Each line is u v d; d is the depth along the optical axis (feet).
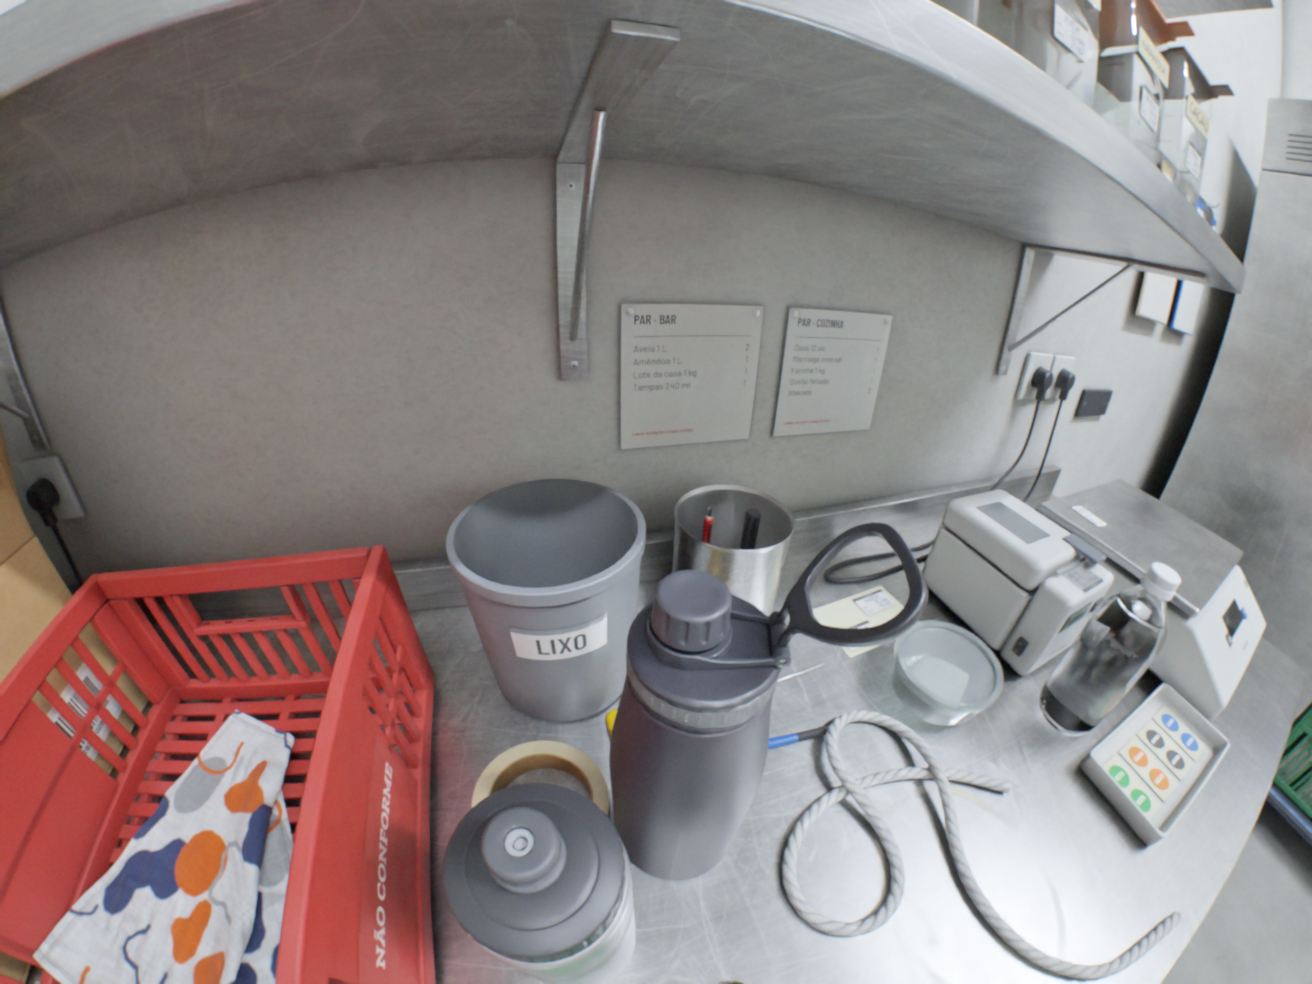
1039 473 2.232
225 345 1.019
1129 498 1.664
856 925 0.658
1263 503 1.971
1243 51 1.245
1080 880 0.626
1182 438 3.352
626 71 0.476
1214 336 2.721
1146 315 2.008
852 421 1.749
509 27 0.362
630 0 0.321
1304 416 1.589
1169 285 1.985
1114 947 0.453
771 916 0.720
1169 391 2.732
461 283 1.168
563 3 0.322
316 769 0.503
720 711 0.510
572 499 1.355
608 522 1.333
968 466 2.139
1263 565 1.952
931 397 1.834
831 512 1.887
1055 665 1.266
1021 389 1.967
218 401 1.078
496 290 1.205
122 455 1.015
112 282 0.800
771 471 1.768
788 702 1.259
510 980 0.585
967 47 0.370
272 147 0.599
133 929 0.389
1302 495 1.636
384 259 1.074
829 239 1.383
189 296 0.919
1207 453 2.467
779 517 1.459
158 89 0.268
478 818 0.442
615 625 1.080
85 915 0.340
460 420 1.349
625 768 0.644
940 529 1.605
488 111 0.646
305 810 0.444
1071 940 0.510
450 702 1.212
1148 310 1.996
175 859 0.569
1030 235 1.337
